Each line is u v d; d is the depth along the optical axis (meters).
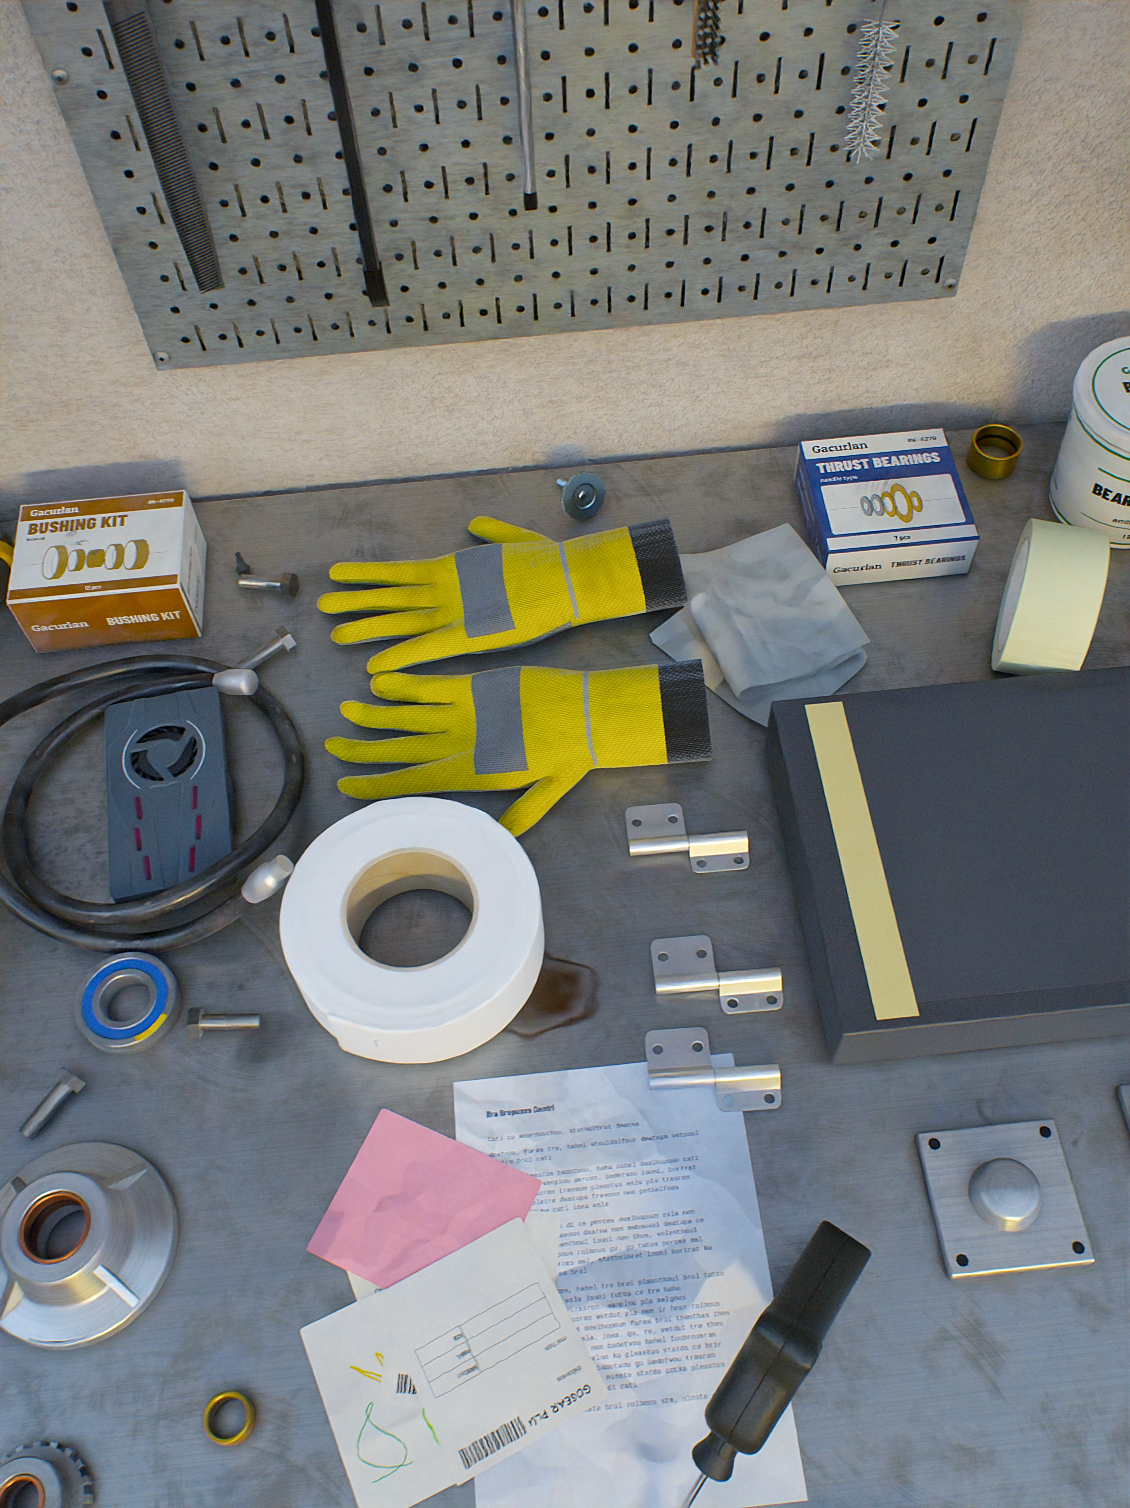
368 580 1.018
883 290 0.960
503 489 1.077
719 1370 0.734
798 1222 0.774
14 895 0.862
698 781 0.929
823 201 0.894
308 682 0.984
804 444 1.036
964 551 0.994
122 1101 0.824
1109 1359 0.731
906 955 0.799
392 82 0.798
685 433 1.084
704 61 0.763
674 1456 0.713
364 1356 0.743
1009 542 1.031
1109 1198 0.775
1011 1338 0.738
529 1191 0.787
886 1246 0.765
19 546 0.982
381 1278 0.764
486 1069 0.827
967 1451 0.710
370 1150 0.803
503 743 0.921
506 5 0.767
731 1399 0.627
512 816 0.903
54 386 0.984
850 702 0.895
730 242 0.914
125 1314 0.751
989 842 0.836
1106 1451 0.708
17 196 0.856
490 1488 0.708
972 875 0.825
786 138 0.853
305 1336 0.750
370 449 1.065
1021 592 0.887
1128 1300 0.746
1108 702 0.887
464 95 0.809
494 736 0.927
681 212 0.891
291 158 0.832
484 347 0.992
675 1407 0.725
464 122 0.823
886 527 0.990
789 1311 0.681
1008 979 0.789
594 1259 0.767
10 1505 0.709
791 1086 0.815
